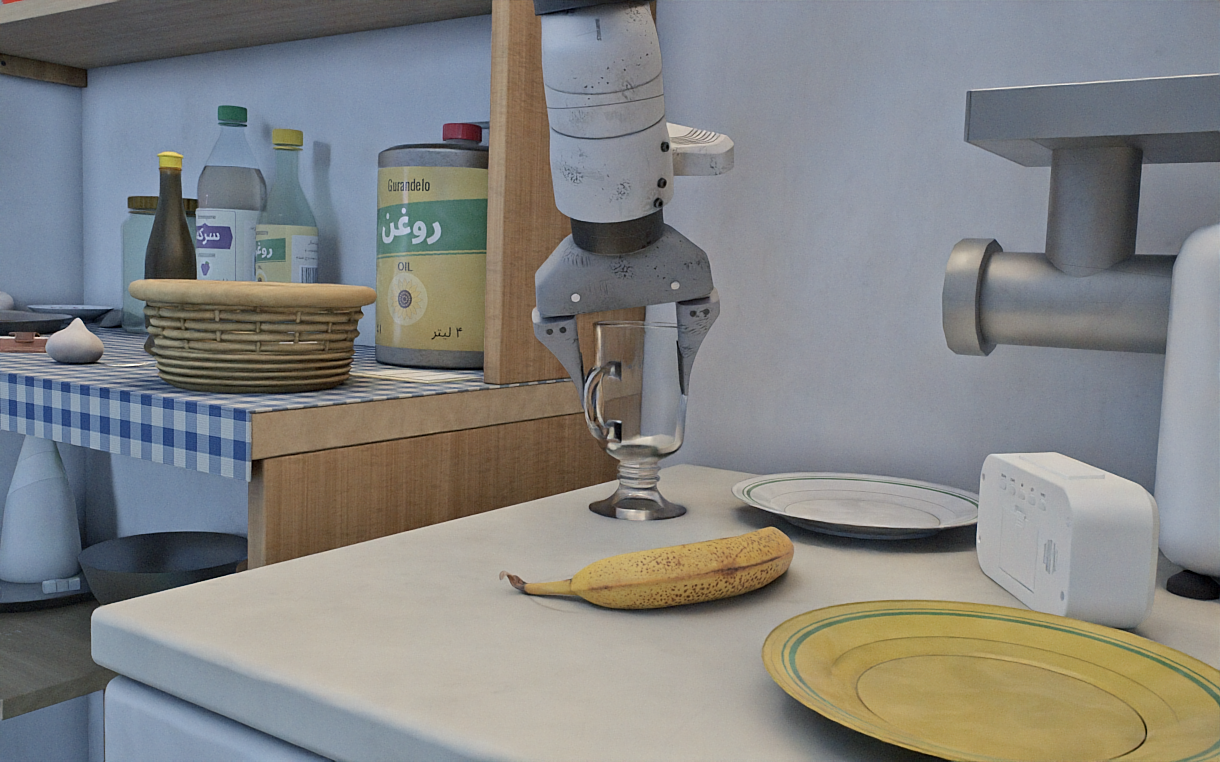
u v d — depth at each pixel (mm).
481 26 1150
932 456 903
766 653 451
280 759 464
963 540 741
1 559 1435
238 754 478
